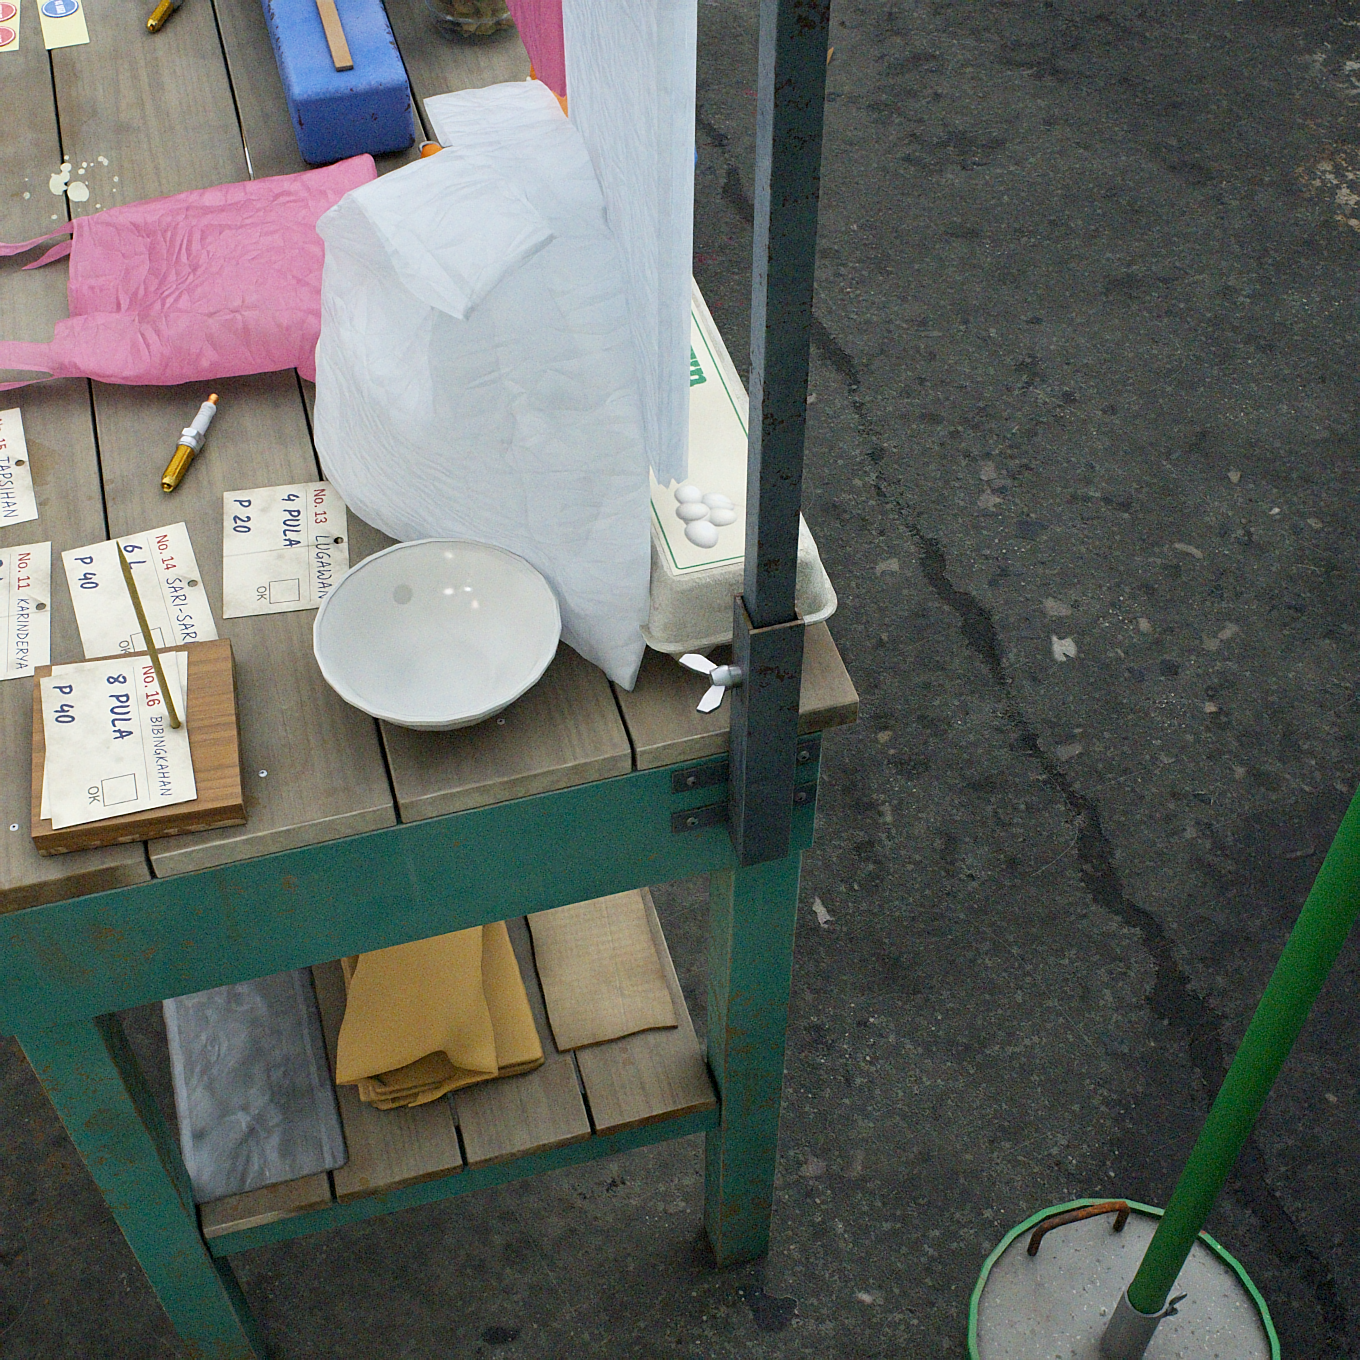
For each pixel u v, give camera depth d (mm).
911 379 2279
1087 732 1930
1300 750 1915
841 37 2763
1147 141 2594
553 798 992
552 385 901
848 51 2739
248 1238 1310
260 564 1065
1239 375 2282
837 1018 1719
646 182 804
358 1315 1543
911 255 2434
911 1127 1649
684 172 784
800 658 914
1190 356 2305
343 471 1055
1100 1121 1652
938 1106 1662
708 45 2751
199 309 1146
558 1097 1338
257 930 1008
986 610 2038
